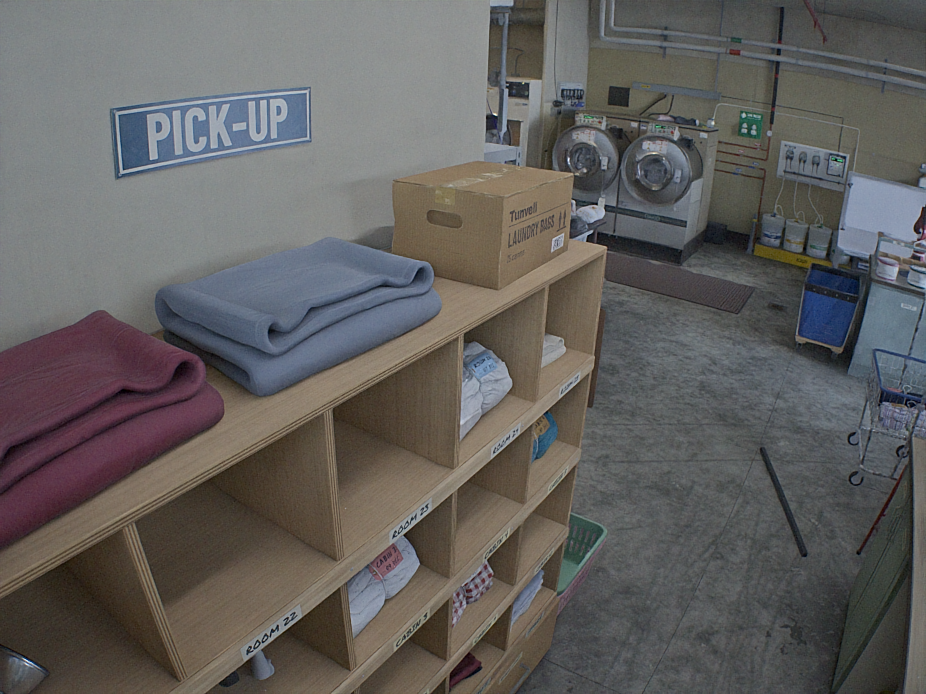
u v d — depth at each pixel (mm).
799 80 7133
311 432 954
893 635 1807
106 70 890
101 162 938
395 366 1032
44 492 601
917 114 6378
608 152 7311
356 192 1482
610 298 6169
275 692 1111
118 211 992
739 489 3427
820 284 5432
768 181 7853
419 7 1466
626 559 2934
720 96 7793
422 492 1229
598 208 5877
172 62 988
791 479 3500
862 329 4603
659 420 4118
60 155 871
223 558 1028
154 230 1065
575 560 2861
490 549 1547
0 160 788
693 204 7151
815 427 4038
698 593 2709
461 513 1651
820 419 4135
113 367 803
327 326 985
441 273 1404
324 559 1046
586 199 7710
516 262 1382
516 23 8546
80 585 924
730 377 4706
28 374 736
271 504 1102
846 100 6866
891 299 4385
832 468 3588
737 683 2224
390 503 1194
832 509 3222
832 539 2991
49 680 741
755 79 7462
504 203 1269
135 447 707
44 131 835
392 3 1386
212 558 1025
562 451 1924
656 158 6960
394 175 1579
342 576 1039
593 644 2462
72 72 842
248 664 1167
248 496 1143
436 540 1408
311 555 1053
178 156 1057
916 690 1158
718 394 4455
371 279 1072
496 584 1828
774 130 7566
